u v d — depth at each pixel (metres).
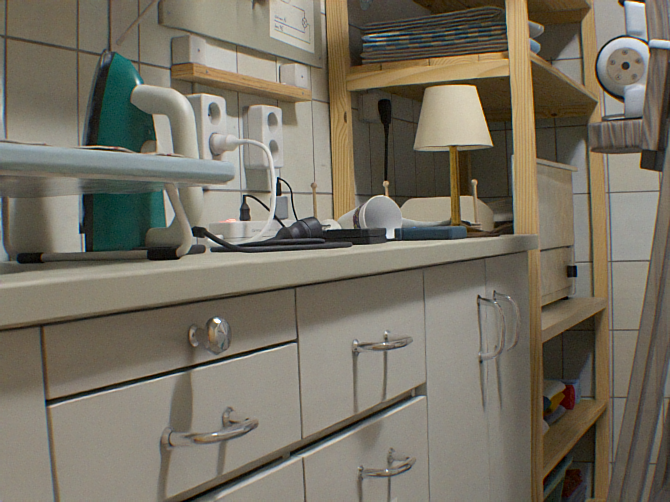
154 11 1.517
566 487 2.518
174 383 0.807
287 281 0.947
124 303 0.713
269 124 1.807
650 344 1.443
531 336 1.930
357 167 2.231
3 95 1.208
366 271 1.120
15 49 1.227
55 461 0.667
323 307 1.067
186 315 0.826
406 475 1.283
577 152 2.754
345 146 2.082
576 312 2.299
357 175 2.230
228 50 1.725
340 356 1.104
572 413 2.546
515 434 1.795
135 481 0.751
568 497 2.569
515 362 1.797
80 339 0.698
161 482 0.783
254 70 1.810
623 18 2.675
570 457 2.382
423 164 2.629
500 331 1.567
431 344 1.379
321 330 1.061
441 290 1.422
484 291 1.620
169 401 0.799
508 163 2.843
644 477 1.477
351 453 1.125
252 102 1.802
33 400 0.649
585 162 2.746
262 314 0.945
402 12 2.521
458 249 1.428
